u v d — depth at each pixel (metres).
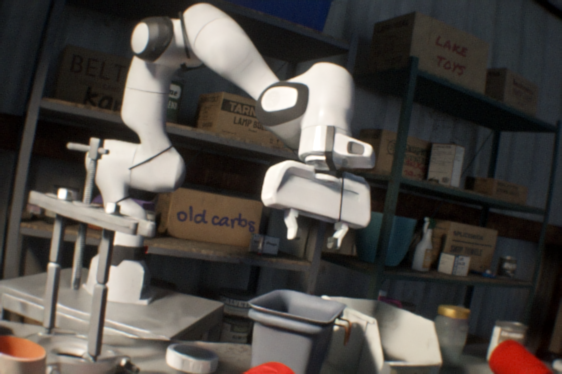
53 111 1.876
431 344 1.052
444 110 3.166
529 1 3.916
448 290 3.683
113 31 2.564
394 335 1.161
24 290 1.248
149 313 1.326
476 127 3.692
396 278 2.511
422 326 1.087
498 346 1.139
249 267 2.990
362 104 3.238
